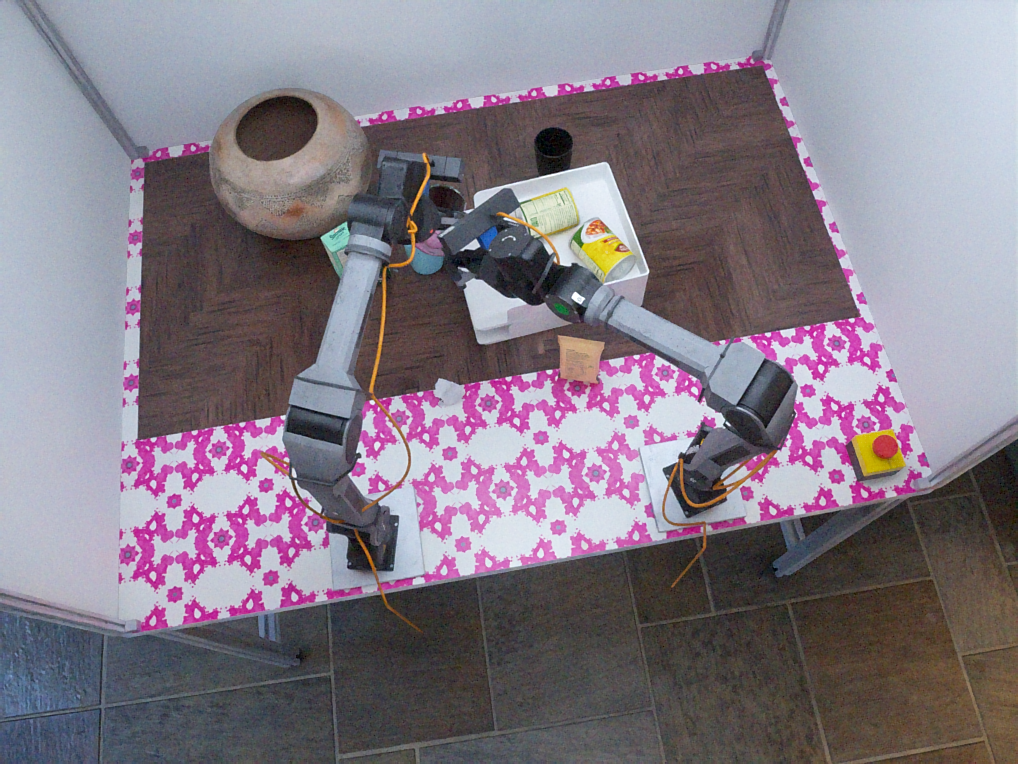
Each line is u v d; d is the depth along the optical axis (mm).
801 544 1961
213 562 1366
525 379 1485
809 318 1517
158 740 2095
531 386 1479
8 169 1226
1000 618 2158
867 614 2173
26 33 1344
